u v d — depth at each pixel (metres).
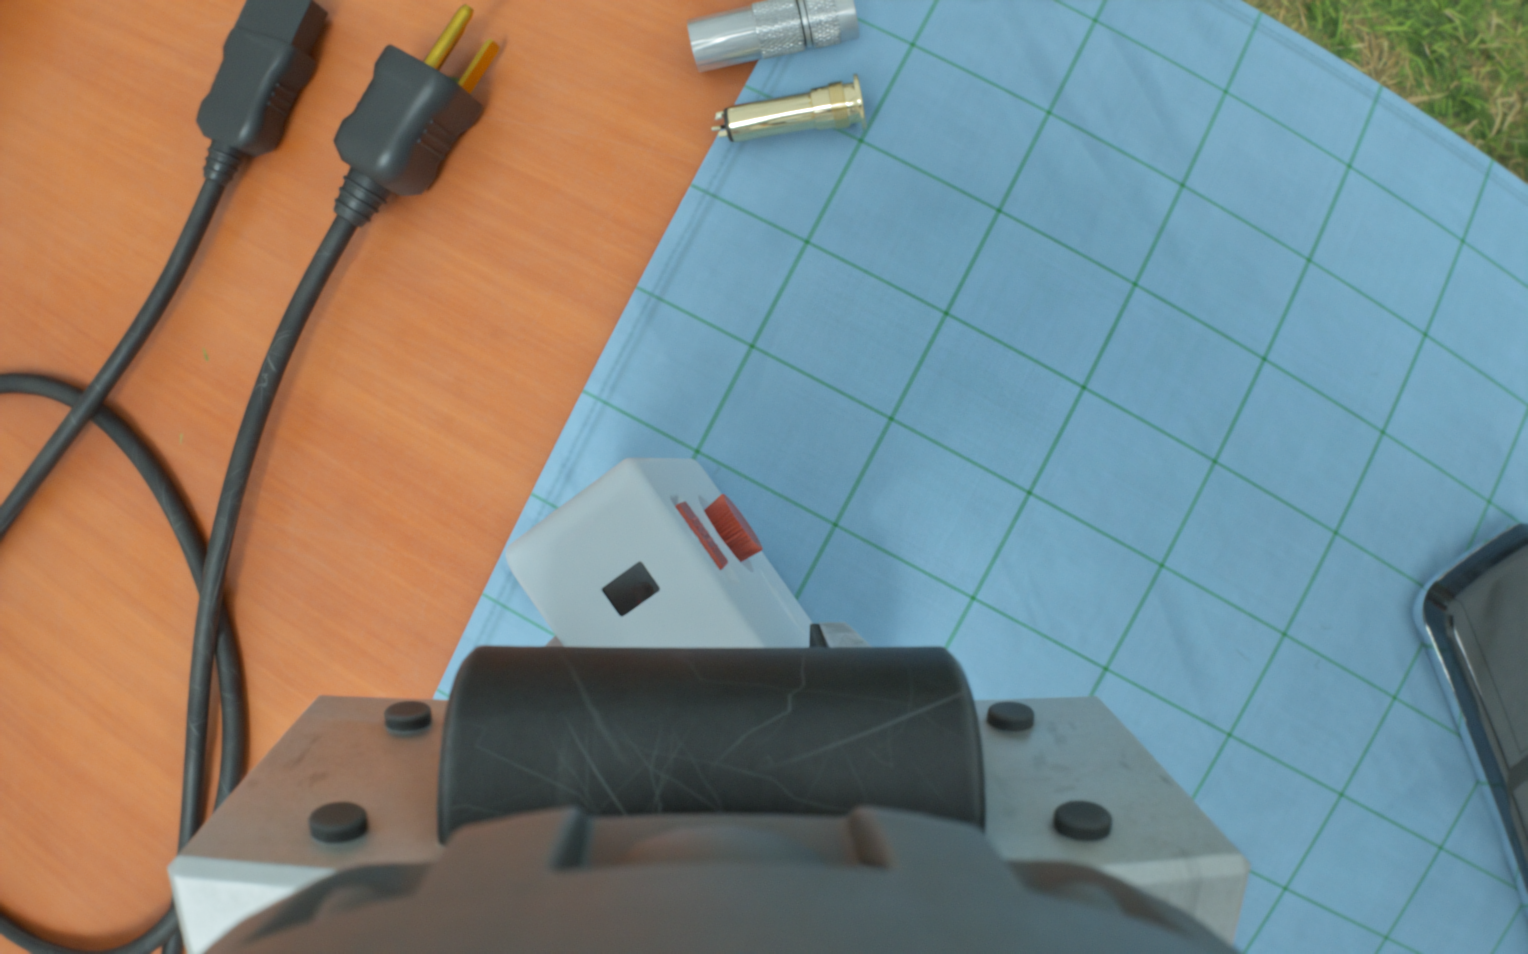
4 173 0.300
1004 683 0.275
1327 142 0.262
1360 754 0.266
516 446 0.286
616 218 0.281
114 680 0.301
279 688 0.295
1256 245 0.265
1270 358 0.266
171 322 0.295
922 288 0.274
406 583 0.290
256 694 0.296
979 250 0.272
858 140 0.274
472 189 0.285
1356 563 0.265
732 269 0.278
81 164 0.297
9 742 0.306
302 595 0.293
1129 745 0.120
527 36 0.282
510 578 0.286
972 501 0.274
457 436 0.287
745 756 0.099
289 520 0.293
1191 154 0.266
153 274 0.295
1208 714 0.270
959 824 0.054
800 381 0.277
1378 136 0.260
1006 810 0.105
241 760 0.292
